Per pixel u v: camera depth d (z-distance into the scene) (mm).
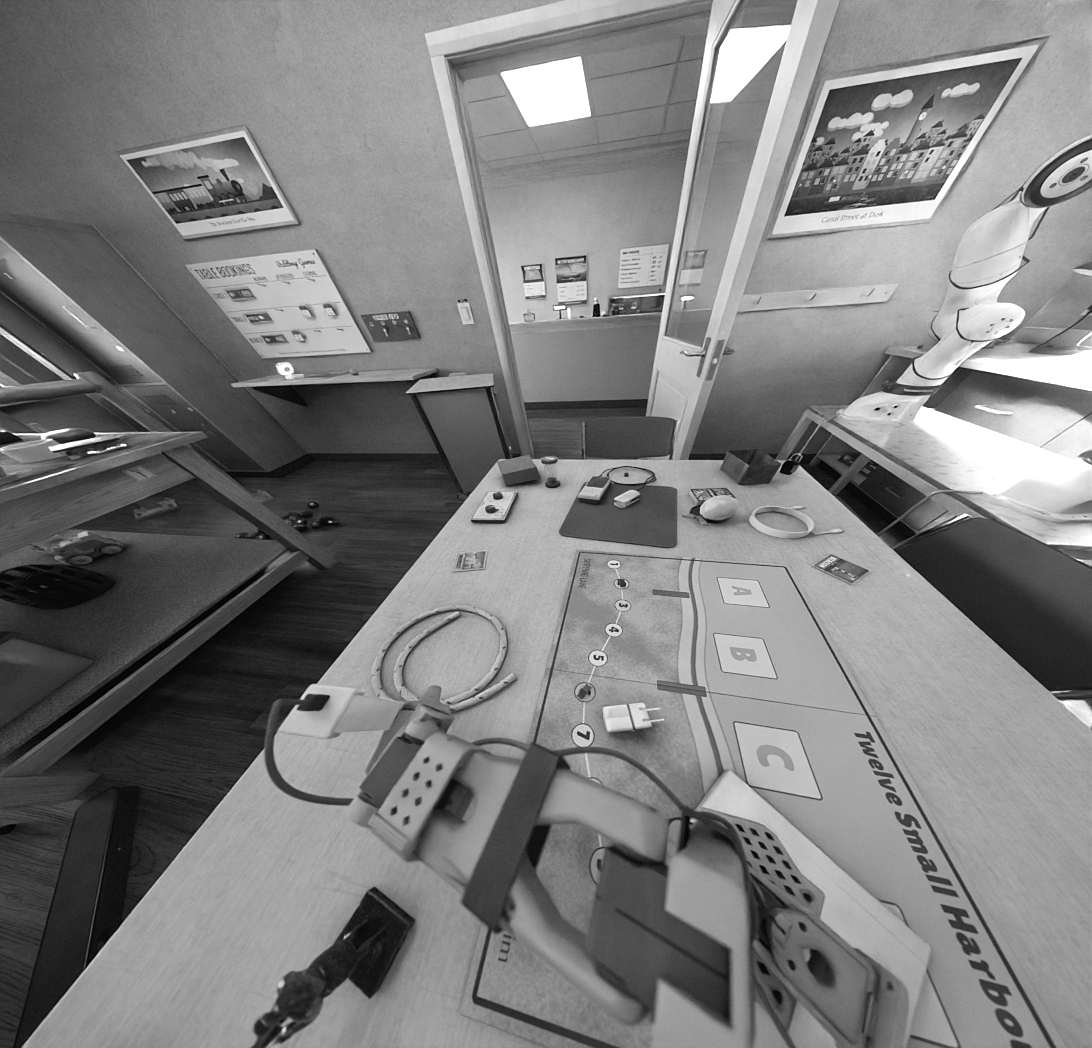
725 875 104
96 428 2293
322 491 2312
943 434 929
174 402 1999
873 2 901
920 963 201
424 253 1509
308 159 1301
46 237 1454
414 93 1131
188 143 1298
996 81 967
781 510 641
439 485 2275
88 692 885
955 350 853
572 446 2759
